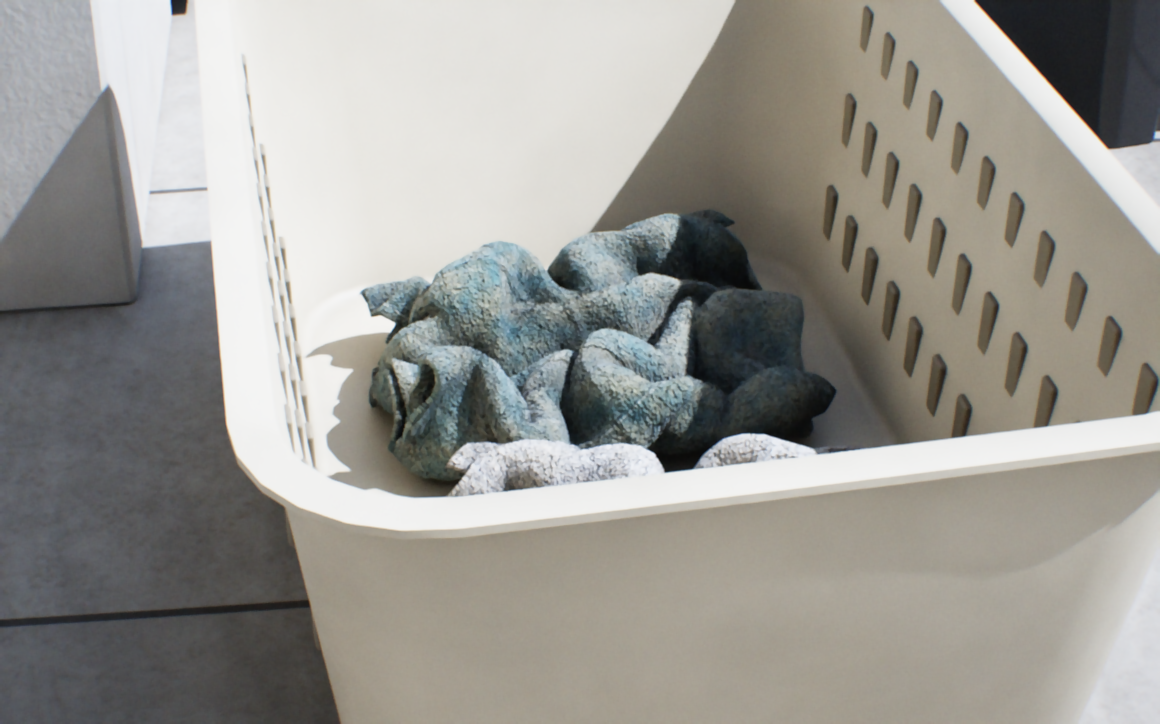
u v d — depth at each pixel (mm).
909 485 699
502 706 735
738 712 767
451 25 1157
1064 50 1419
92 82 1131
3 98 1129
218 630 972
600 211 1236
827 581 725
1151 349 811
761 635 738
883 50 1095
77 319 1210
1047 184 903
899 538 717
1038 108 913
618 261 1149
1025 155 925
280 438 690
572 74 1187
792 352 1099
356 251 1215
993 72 957
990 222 966
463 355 1014
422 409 1018
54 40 1112
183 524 1042
